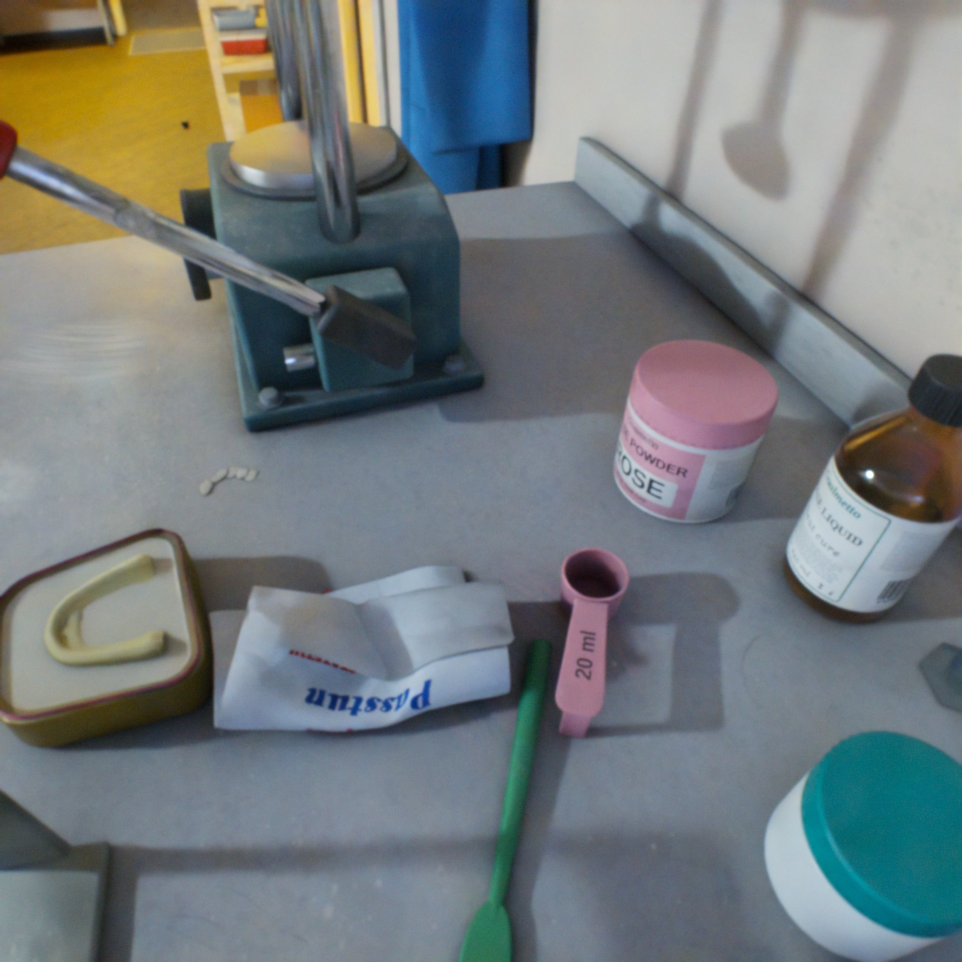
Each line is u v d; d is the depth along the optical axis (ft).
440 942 0.816
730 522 1.326
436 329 1.553
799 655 1.114
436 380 1.567
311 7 1.077
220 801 0.931
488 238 2.200
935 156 1.255
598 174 2.378
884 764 0.791
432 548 1.267
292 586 1.198
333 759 0.979
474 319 1.842
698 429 1.160
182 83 13.643
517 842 0.902
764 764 0.982
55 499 1.337
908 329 1.403
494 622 1.048
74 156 10.570
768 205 1.713
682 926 0.831
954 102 1.193
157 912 0.829
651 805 0.939
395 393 1.545
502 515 1.329
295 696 0.981
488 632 1.034
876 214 1.413
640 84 2.118
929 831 0.735
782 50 1.547
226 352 1.713
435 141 2.952
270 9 1.551
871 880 0.699
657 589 1.208
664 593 1.201
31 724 0.915
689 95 1.906
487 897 0.853
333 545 1.267
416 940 0.817
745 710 1.043
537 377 1.657
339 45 1.140
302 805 0.931
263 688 0.971
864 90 1.367
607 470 1.426
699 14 1.784
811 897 0.781
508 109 2.864
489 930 0.813
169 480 1.382
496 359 1.708
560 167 2.782
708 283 1.925
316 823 0.914
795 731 1.018
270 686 0.977
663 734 1.014
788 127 1.588
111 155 10.589
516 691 1.062
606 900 0.852
